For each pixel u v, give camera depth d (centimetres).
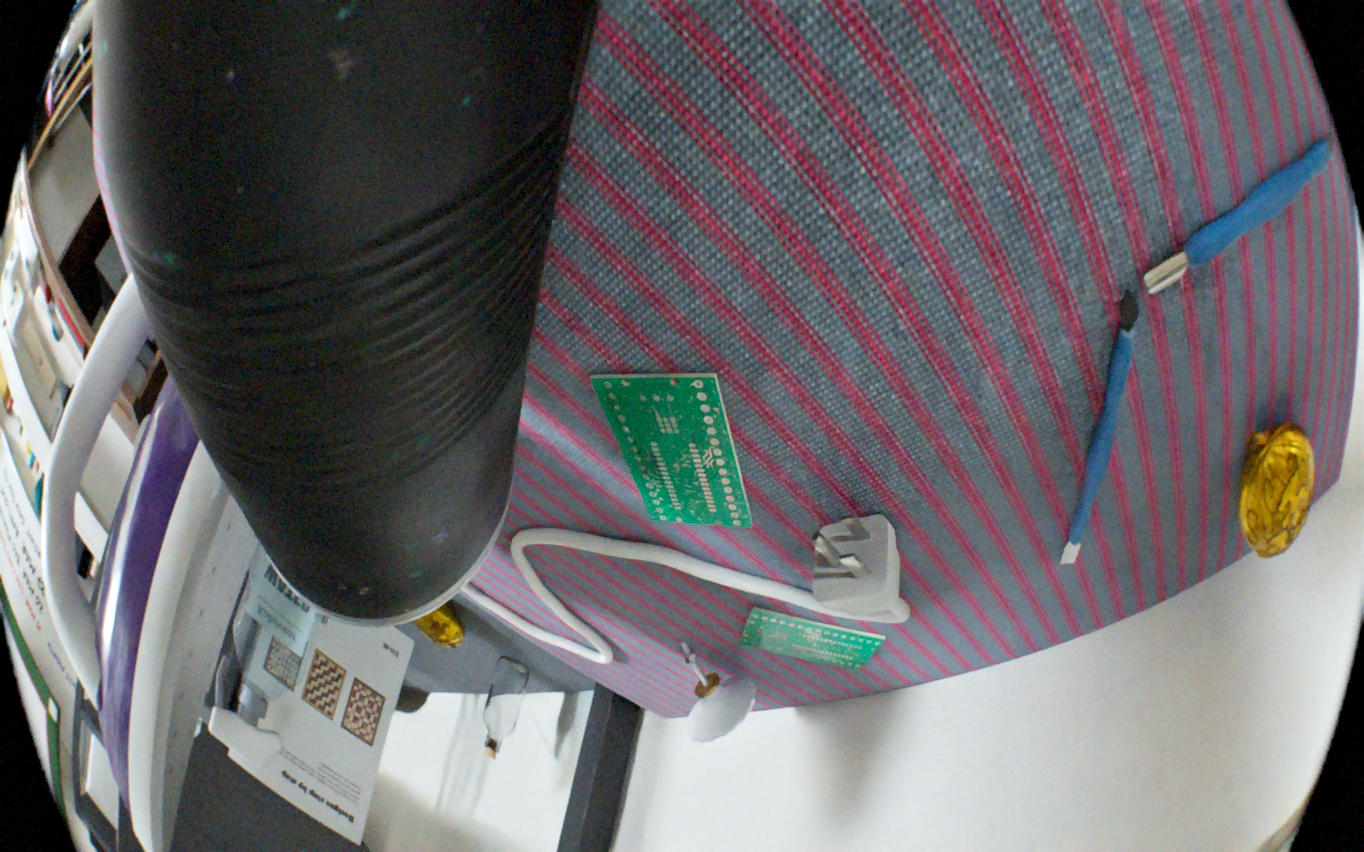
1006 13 9.2
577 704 65.1
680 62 12.4
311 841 66.4
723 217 15.2
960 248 13.7
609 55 12.6
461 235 7.3
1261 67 5.3
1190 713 18.1
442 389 9.3
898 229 14.0
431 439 10.0
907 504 21.5
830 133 12.7
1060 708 26.1
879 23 10.5
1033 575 22.9
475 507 14.0
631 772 52.5
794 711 42.4
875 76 11.4
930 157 12.3
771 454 21.4
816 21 10.9
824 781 37.0
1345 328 6.6
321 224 5.3
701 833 42.4
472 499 13.5
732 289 16.7
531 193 8.4
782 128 13.0
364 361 7.4
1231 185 8.4
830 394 18.6
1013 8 9.0
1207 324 11.6
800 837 35.7
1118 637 24.8
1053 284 13.4
